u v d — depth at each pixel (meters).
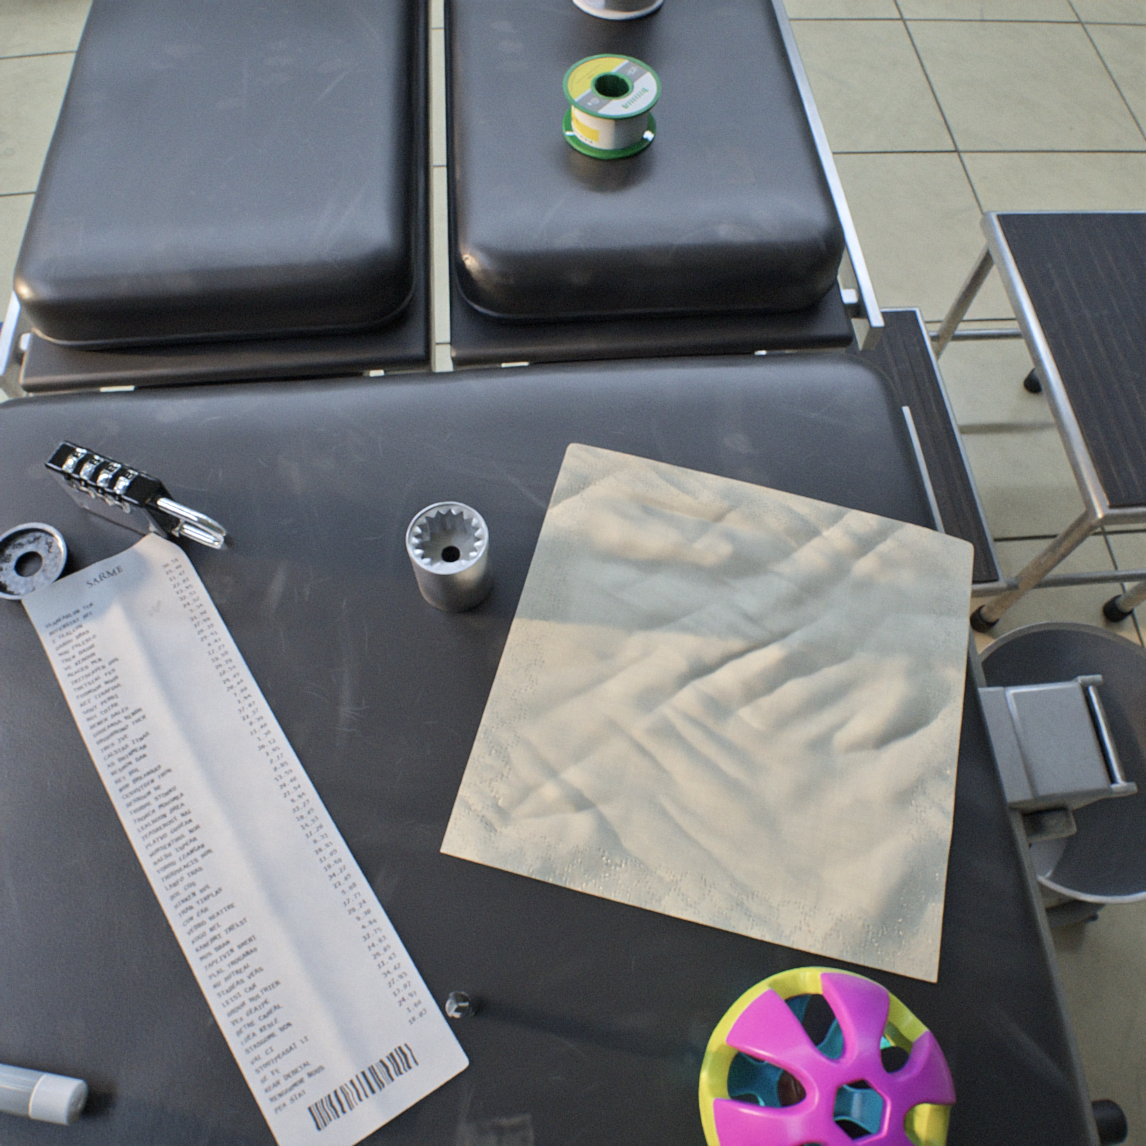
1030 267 1.152
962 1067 0.347
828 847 0.382
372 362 0.551
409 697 0.410
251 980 0.357
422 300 0.570
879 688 0.415
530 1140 0.334
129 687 0.409
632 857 0.379
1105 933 1.159
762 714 0.407
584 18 0.623
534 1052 0.348
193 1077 0.342
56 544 0.436
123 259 0.519
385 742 0.401
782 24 0.724
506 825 0.385
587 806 0.388
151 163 0.555
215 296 0.517
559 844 0.381
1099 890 0.927
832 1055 0.344
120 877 0.373
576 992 0.357
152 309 0.519
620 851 0.380
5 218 1.669
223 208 0.537
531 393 0.481
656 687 0.411
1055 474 1.463
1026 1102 0.342
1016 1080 0.345
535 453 0.465
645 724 0.404
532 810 0.387
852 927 0.368
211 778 0.391
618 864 0.378
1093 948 1.151
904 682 0.417
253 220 0.532
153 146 0.562
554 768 0.395
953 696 0.415
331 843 0.381
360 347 0.554
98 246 0.522
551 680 0.412
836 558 0.441
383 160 0.556
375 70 0.594
